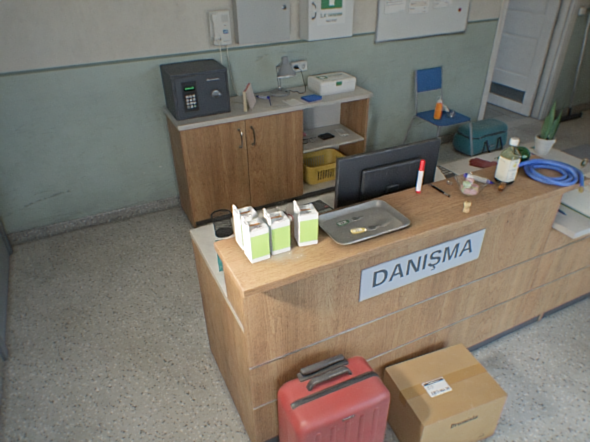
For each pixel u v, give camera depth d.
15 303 2.755
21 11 2.658
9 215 3.176
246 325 1.508
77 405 2.154
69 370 2.328
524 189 1.816
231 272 1.397
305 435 1.497
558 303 2.530
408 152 1.862
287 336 1.629
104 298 2.785
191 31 3.127
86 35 2.862
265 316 1.528
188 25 3.100
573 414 2.088
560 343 2.446
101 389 2.229
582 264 2.427
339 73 3.628
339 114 3.976
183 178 3.304
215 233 1.998
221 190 3.339
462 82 4.468
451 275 1.913
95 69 2.976
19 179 3.093
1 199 3.103
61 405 2.155
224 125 3.103
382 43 3.850
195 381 2.263
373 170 1.806
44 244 3.277
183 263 3.072
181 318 2.634
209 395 2.194
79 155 3.192
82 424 2.071
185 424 2.065
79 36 2.848
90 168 3.268
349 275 1.619
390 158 1.837
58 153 3.124
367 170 1.797
